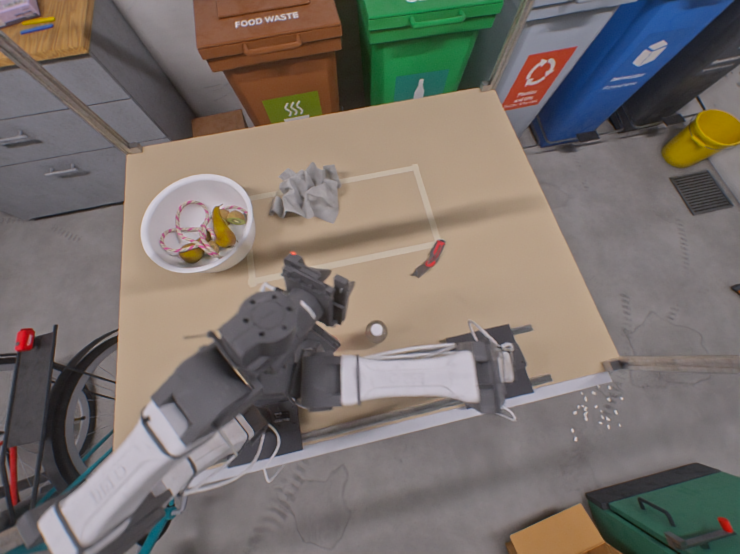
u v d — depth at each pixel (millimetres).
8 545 482
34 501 740
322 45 967
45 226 1776
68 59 1024
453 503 1331
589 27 1140
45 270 1688
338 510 1325
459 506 1328
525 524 1306
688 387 1479
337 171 977
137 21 1296
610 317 1591
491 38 1269
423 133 1025
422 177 969
